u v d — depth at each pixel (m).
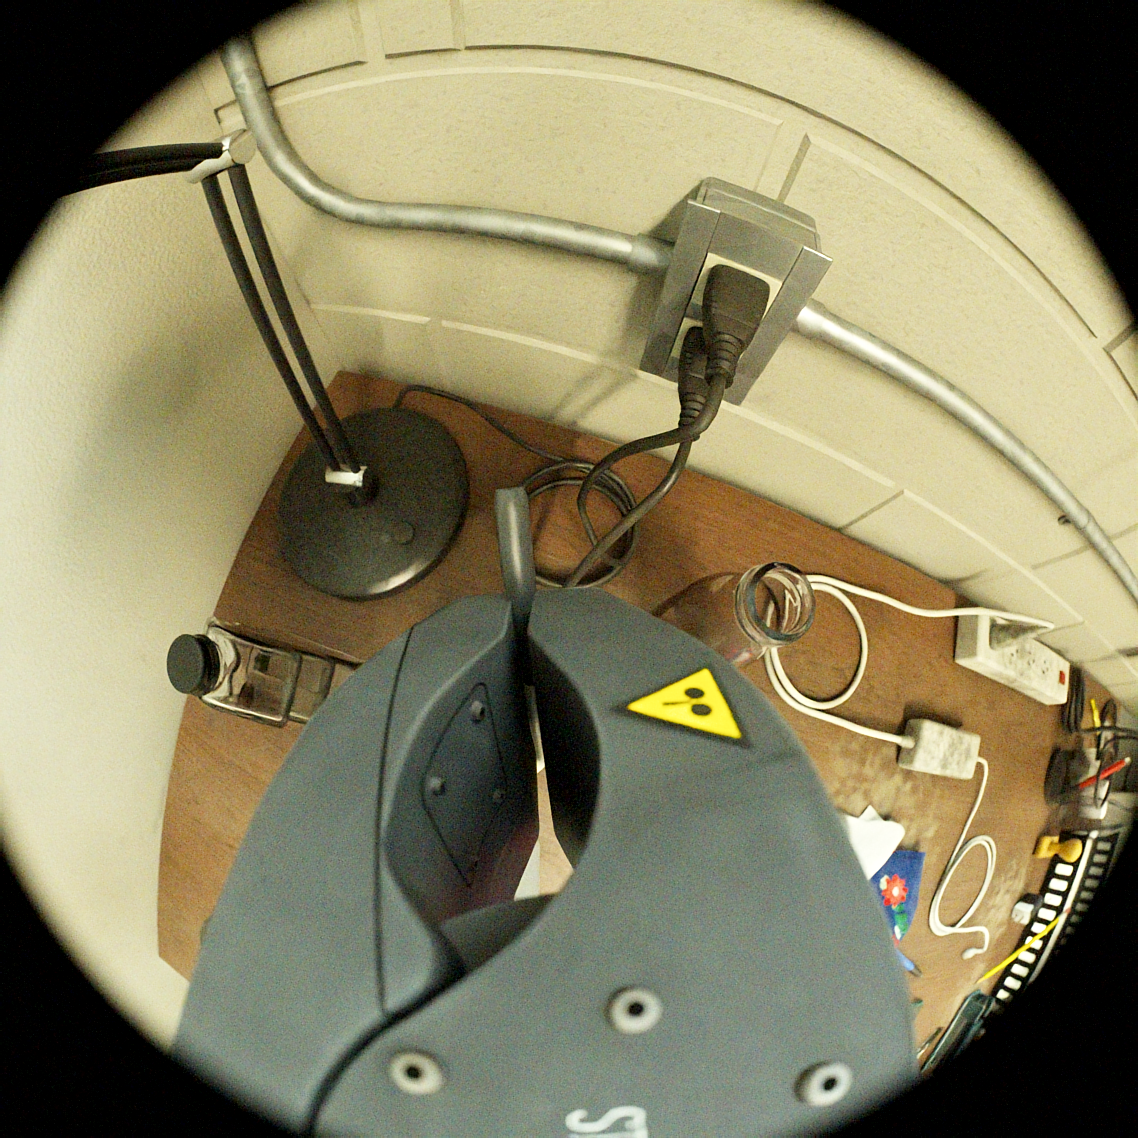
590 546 0.331
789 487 0.352
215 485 0.288
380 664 0.064
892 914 0.225
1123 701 0.332
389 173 0.171
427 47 0.090
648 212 0.169
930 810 0.280
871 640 0.321
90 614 0.184
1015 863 0.252
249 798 0.267
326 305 0.309
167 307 0.172
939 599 0.334
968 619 0.311
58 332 0.100
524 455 0.349
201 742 0.274
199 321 0.205
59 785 0.144
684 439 0.143
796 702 0.301
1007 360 0.135
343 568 0.300
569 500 0.340
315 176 0.163
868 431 0.248
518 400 0.378
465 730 0.064
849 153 0.097
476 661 0.065
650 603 0.322
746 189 0.133
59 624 0.155
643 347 0.267
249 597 0.309
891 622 0.326
